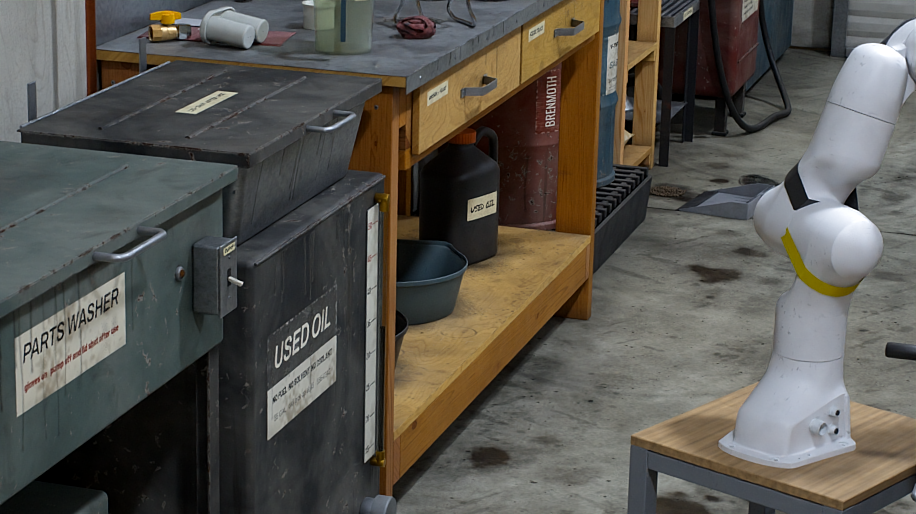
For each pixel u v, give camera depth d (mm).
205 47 4176
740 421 3539
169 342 3191
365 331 3956
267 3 4624
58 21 4021
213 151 3405
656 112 7235
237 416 3501
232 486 3536
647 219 6513
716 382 5187
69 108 3646
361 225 3881
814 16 8934
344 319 3850
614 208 6540
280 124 3575
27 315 2776
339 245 3787
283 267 3550
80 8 4096
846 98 3459
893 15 8764
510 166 5733
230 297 3260
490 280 5162
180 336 3225
